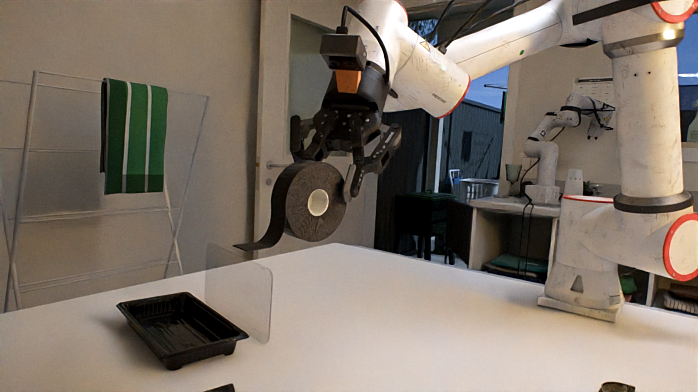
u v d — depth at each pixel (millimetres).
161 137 1613
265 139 2486
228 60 2445
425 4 2928
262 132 2463
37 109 1764
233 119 2511
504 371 649
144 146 1567
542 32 807
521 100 2611
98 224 1992
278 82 2519
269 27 2427
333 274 1102
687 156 2144
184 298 812
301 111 2932
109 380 570
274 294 932
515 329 810
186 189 1899
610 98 2339
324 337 733
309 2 2649
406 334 762
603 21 755
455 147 5403
